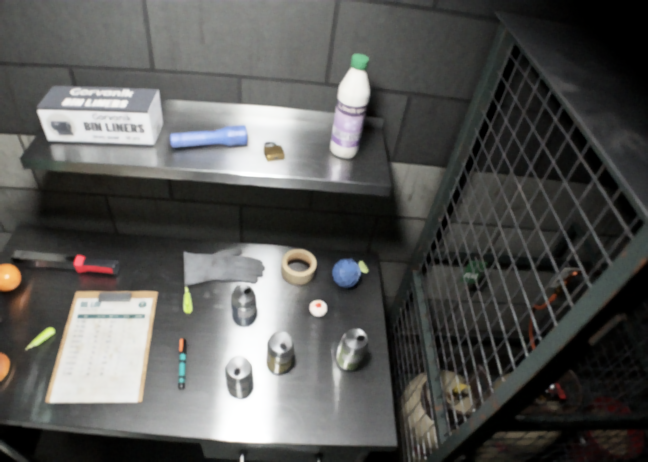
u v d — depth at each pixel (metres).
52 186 1.223
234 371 0.974
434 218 1.246
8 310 1.121
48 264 1.209
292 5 0.872
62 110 0.867
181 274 1.273
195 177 0.921
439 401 1.116
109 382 1.024
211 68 0.972
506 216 1.308
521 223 1.330
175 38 0.919
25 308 1.133
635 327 1.375
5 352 1.041
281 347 1.028
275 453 1.067
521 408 0.787
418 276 1.397
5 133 1.086
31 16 0.870
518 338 1.786
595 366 2.059
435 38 0.919
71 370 1.030
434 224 1.263
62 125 0.893
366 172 0.960
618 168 0.503
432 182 1.215
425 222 1.301
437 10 0.875
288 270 1.266
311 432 1.007
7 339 1.065
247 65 0.969
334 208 1.289
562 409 1.512
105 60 0.951
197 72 0.979
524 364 0.706
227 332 1.163
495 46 0.891
